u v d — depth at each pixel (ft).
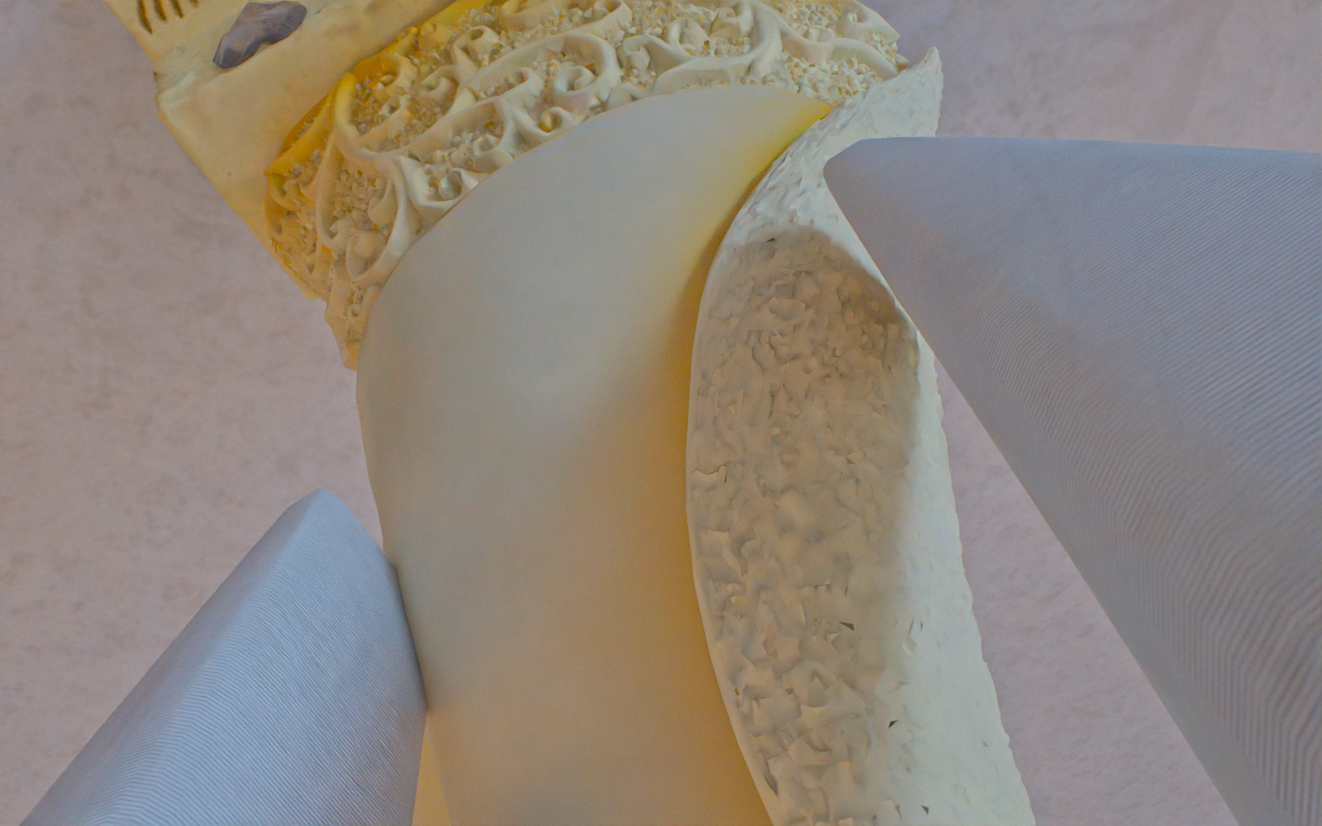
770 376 0.317
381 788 0.288
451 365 0.364
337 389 0.634
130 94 0.519
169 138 0.535
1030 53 0.605
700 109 0.381
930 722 0.272
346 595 0.326
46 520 0.640
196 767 0.236
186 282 0.579
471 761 0.312
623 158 0.376
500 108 0.404
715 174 0.368
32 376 0.588
